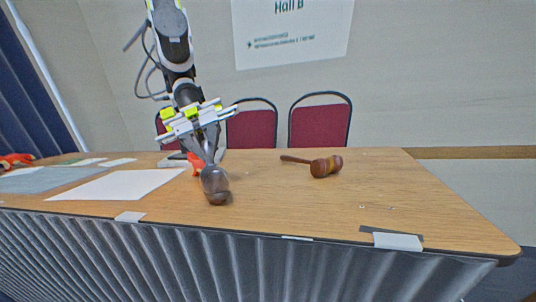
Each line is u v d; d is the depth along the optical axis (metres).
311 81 1.487
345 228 0.340
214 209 0.438
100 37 1.701
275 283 0.401
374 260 0.301
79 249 0.547
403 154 0.688
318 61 1.413
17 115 1.237
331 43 1.342
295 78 1.503
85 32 1.674
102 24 1.642
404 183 0.480
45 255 0.617
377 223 0.345
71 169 0.857
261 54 1.475
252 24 1.394
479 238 0.293
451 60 1.243
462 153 1.486
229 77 1.614
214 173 0.389
